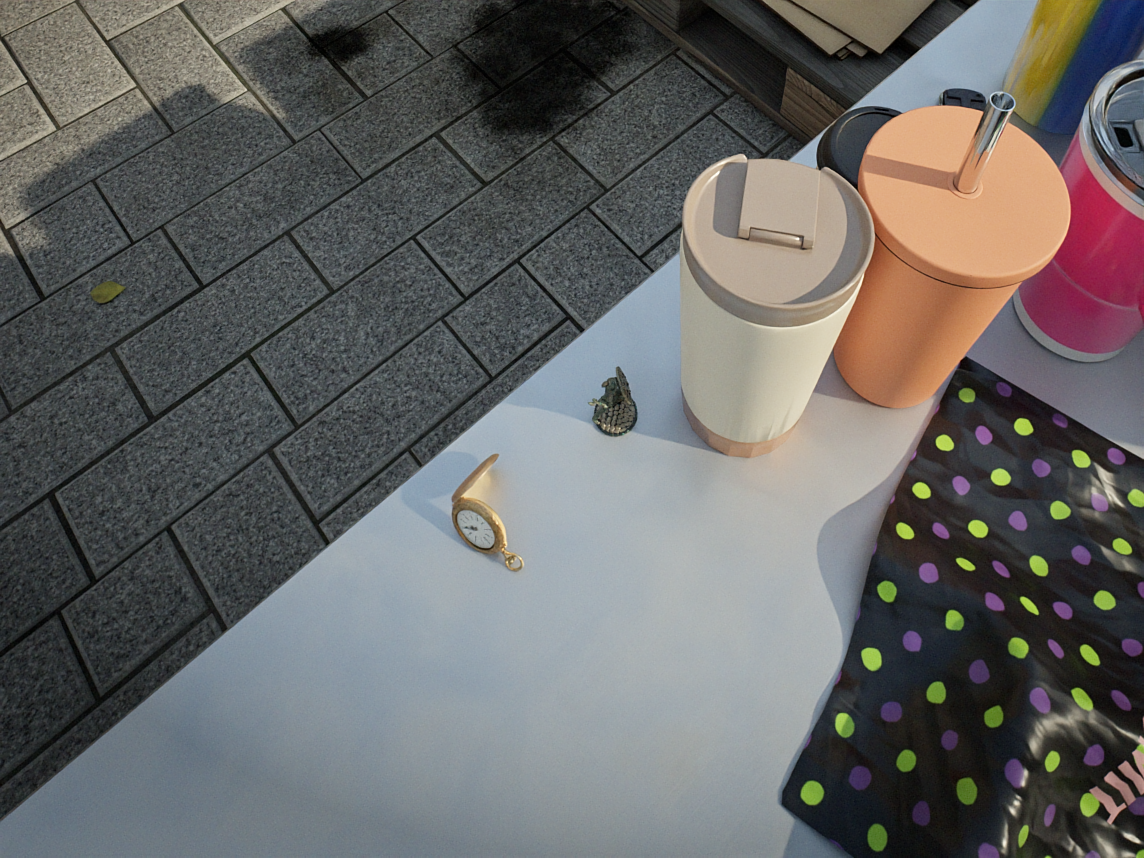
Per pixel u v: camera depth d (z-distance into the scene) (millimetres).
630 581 499
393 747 454
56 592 957
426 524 518
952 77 719
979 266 417
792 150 1300
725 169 447
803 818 433
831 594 495
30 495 1019
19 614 945
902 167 451
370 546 511
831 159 545
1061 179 446
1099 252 490
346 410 1073
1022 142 460
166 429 1061
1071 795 426
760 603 492
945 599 471
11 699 898
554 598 494
